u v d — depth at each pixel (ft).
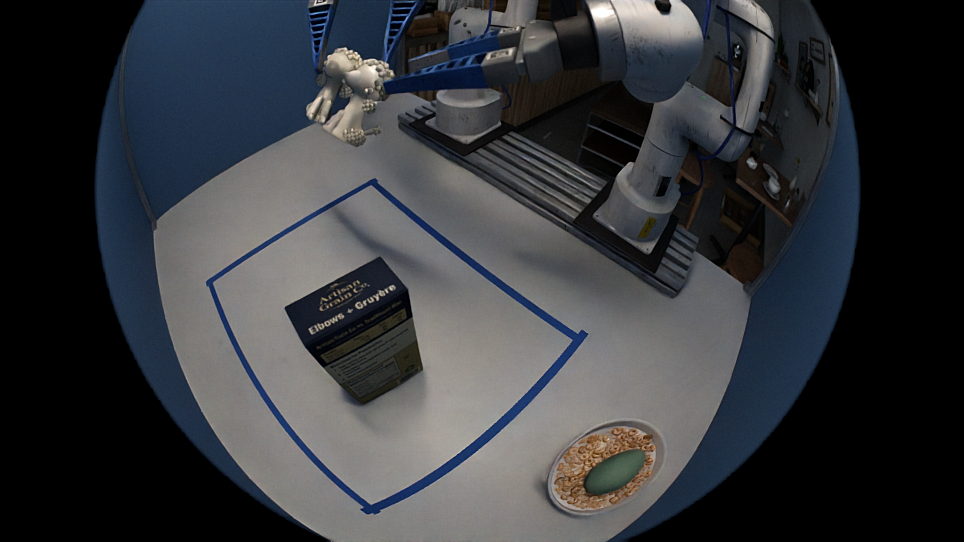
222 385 0.916
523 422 1.119
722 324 1.442
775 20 6.750
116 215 0.640
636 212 1.656
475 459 0.964
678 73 0.741
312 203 2.015
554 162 2.335
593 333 1.483
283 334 1.294
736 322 1.431
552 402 1.197
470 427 1.093
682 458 0.777
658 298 1.640
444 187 2.244
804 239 1.004
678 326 1.479
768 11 6.853
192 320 1.131
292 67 2.306
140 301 0.681
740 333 1.356
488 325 1.507
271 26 1.924
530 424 1.110
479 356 1.375
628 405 1.146
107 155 0.498
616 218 1.785
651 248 1.716
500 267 1.782
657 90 0.848
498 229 1.995
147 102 1.142
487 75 0.727
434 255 1.809
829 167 0.765
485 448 1.011
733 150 1.149
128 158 1.050
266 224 1.822
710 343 1.353
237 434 0.707
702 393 1.100
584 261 1.845
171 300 1.148
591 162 7.618
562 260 1.844
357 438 0.968
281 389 1.055
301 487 0.612
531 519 0.662
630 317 1.550
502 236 1.955
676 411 1.056
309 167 2.295
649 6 0.652
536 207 2.101
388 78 0.960
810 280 0.722
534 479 0.873
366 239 1.844
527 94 7.566
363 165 2.358
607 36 0.699
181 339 0.983
